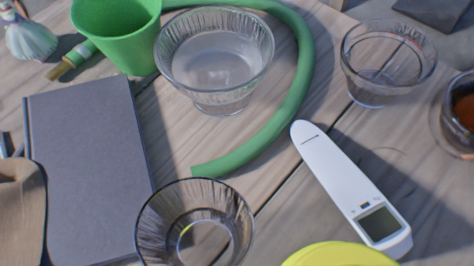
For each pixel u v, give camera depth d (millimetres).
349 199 399
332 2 1509
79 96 485
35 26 496
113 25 498
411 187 438
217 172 438
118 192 427
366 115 481
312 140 450
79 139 458
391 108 485
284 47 532
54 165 444
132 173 437
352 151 460
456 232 415
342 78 507
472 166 447
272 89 502
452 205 428
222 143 470
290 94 479
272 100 495
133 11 492
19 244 406
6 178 449
